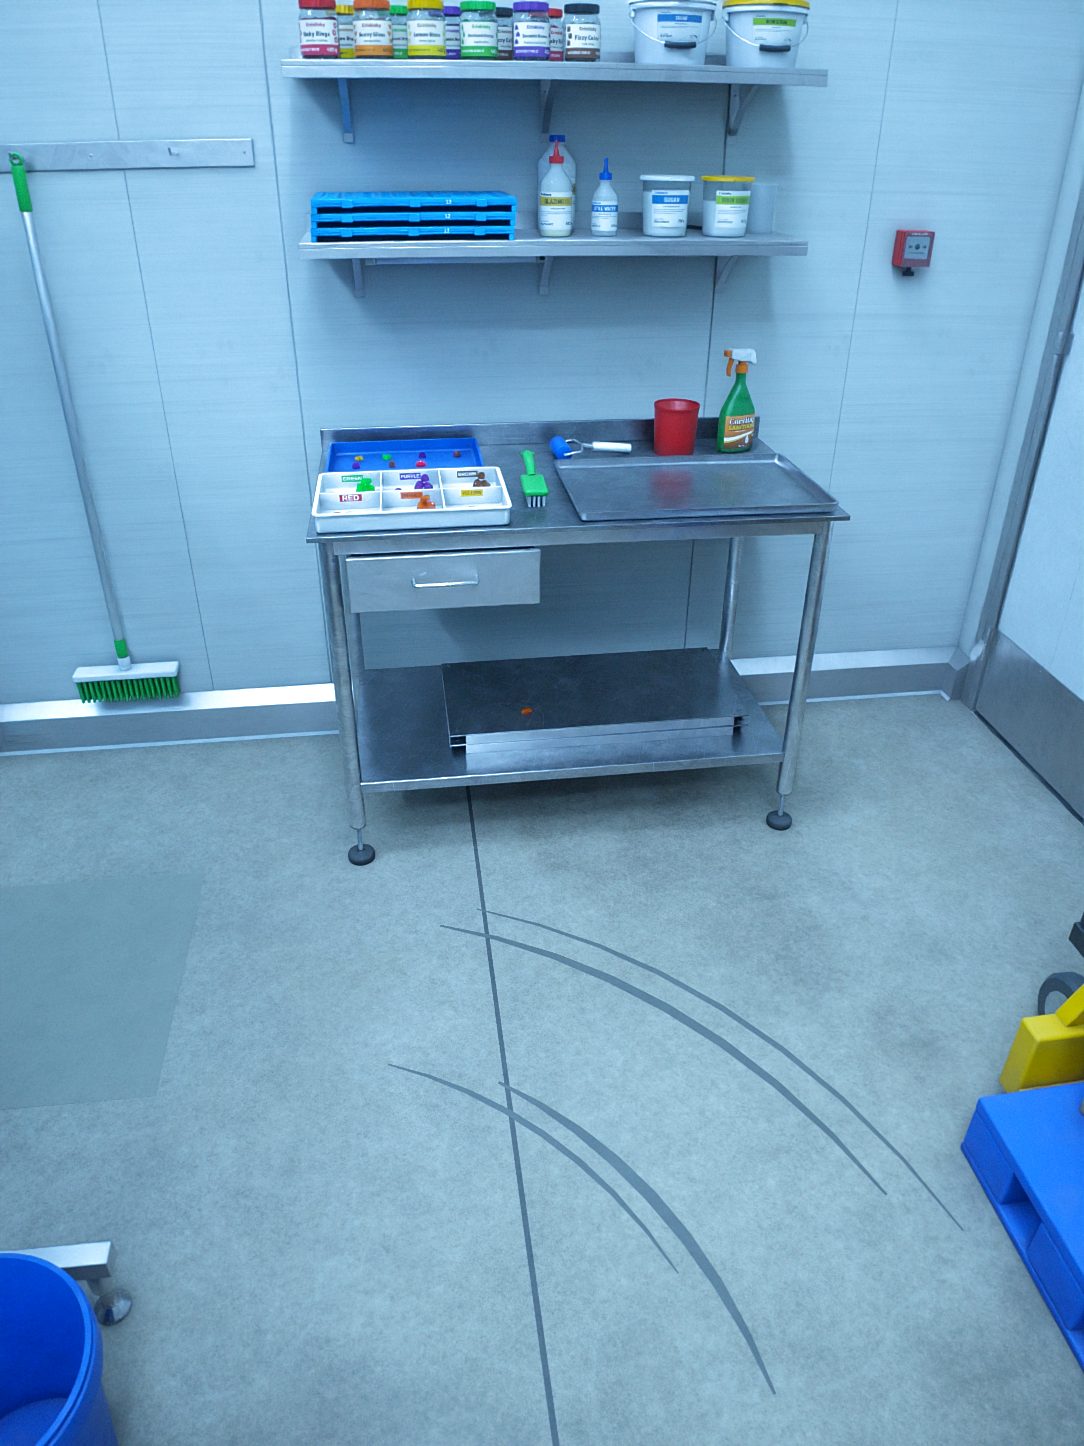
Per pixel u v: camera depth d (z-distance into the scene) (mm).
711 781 2934
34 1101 1945
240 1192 1787
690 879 2554
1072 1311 1539
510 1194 1793
